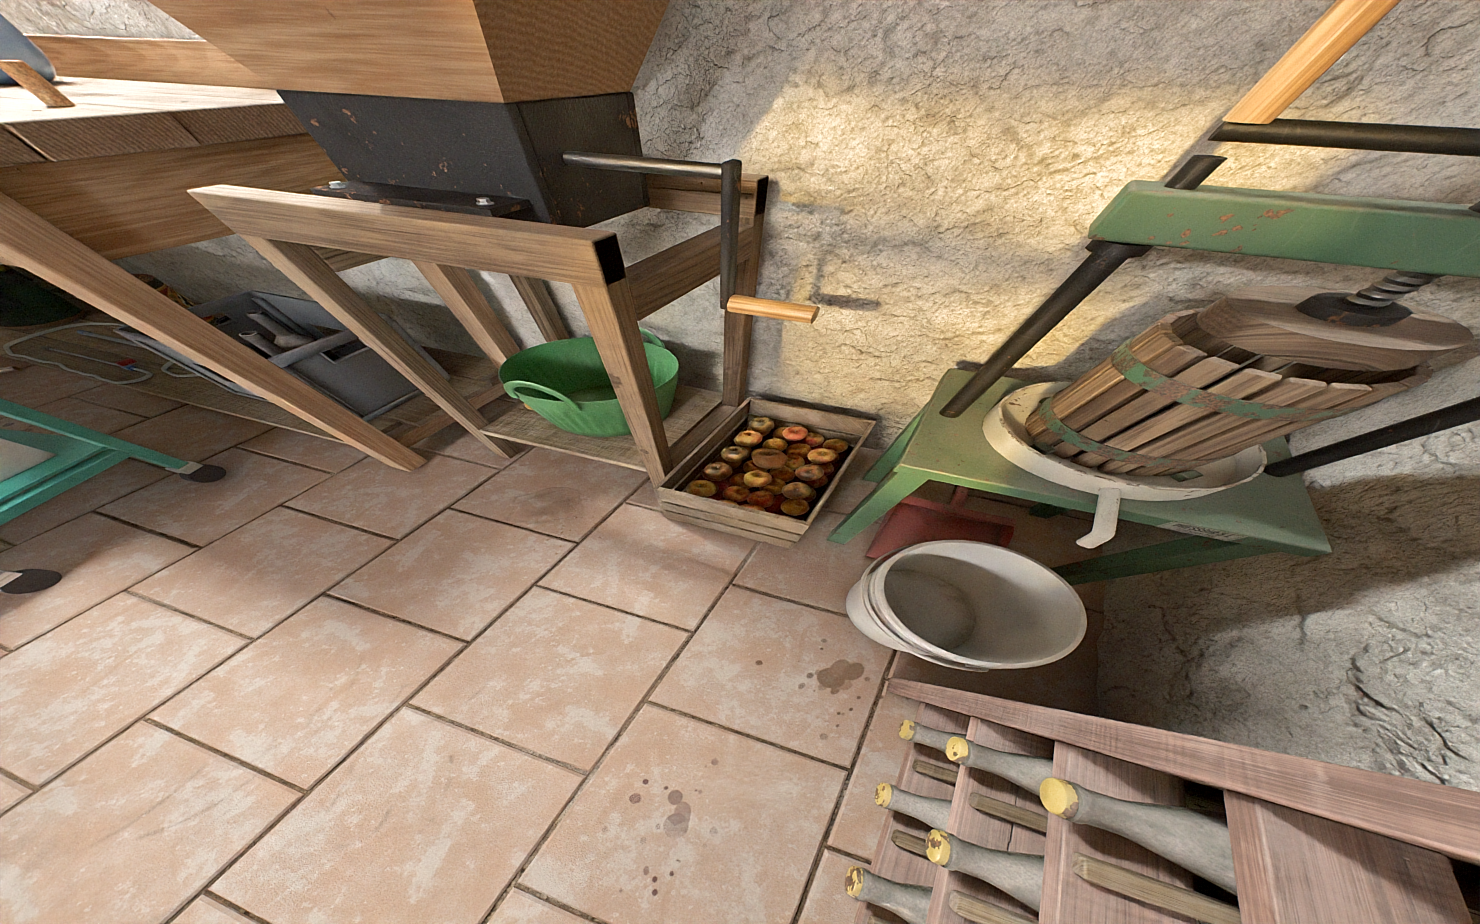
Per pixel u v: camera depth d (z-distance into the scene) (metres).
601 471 1.102
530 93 0.373
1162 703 0.634
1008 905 0.392
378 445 0.972
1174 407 0.413
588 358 0.999
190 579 0.869
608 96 0.436
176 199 0.557
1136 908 0.302
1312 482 0.641
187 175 0.554
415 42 0.326
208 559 0.902
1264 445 0.581
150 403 1.266
